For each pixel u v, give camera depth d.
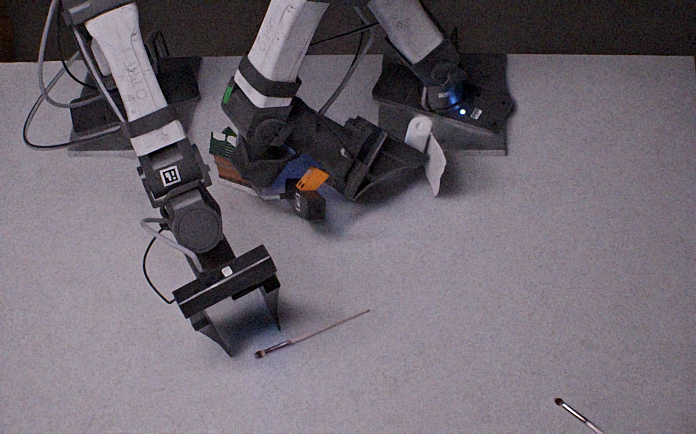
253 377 1.573
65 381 1.597
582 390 1.513
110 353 1.615
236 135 1.698
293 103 1.590
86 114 1.825
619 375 1.519
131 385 1.584
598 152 1.717
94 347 1.622
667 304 1.568
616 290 1.588
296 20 1.442
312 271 1.655
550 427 1.490
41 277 1.696
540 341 1.559
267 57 1.477
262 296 1.589
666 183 1.675
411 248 1.659
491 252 1.642
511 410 1.509
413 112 1.772
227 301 1.642
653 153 1.706
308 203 1.583
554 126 1.751
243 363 1.586
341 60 1.863
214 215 1.428
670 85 1.772
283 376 1.570
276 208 1.720
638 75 1.789
